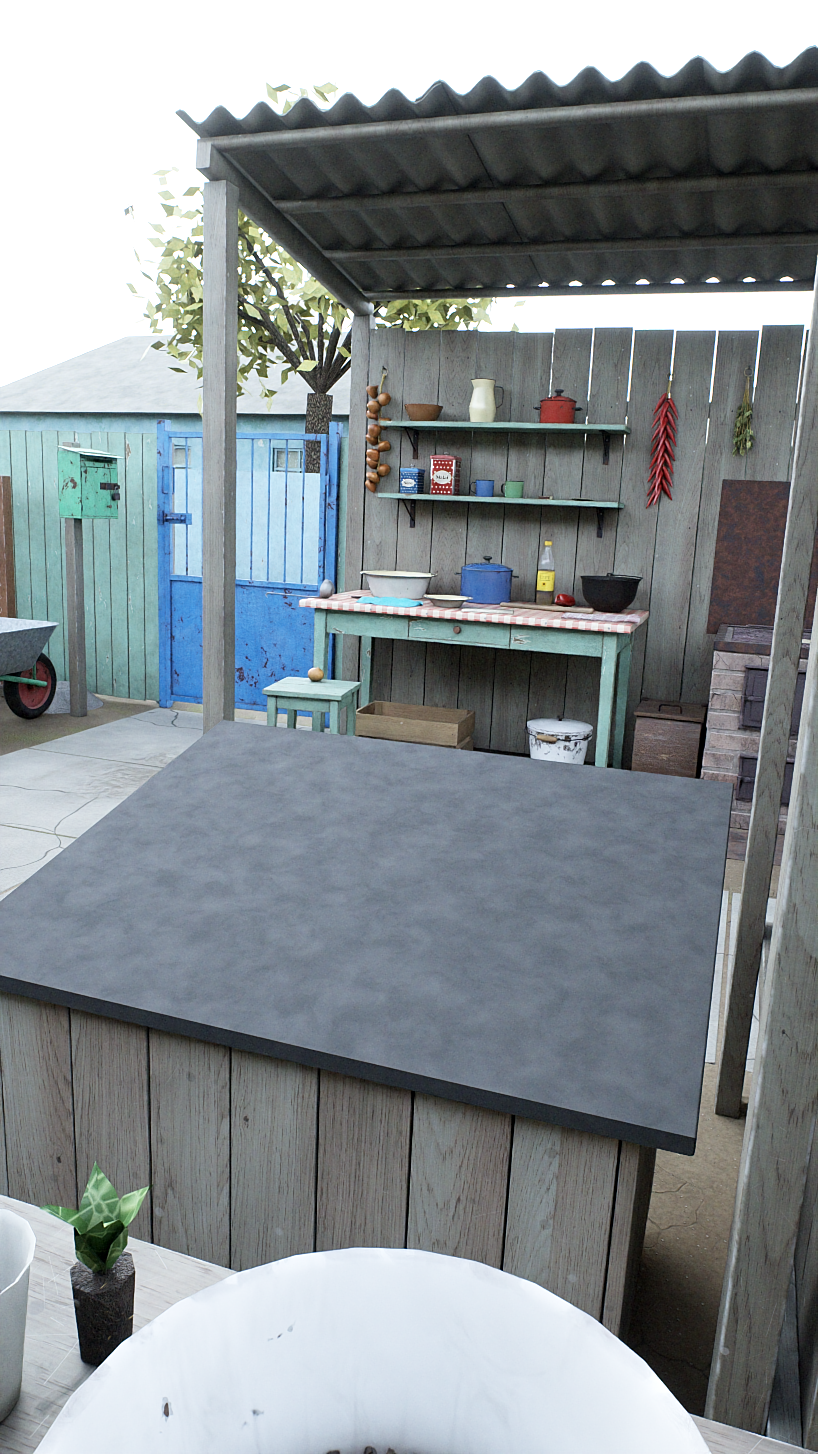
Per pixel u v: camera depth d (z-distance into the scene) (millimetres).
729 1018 1892
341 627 4207
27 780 3977
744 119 2915
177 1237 1173
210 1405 391
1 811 3576
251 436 4988
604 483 4374
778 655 1738
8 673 4597
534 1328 402
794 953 758
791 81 2667
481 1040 1023
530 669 4658
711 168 3225
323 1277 416
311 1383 412
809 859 741
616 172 3349
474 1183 1022
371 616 4153
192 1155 1141
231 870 1333
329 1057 1014
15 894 1295
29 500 5560
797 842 741
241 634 5238
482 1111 1002
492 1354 408
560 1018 1049
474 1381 410
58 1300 504
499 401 4455
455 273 4314
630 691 4512
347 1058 1007
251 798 1516
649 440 4277
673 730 4106
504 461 4499
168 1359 379
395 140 3177
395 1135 1042
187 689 5413
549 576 4391
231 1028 1051
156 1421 372
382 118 3049
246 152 3389
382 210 3787
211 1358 393
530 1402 398
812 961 754
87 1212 467
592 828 1403
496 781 1542
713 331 4109
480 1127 1006
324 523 4953
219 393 3441
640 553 4380
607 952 1148
